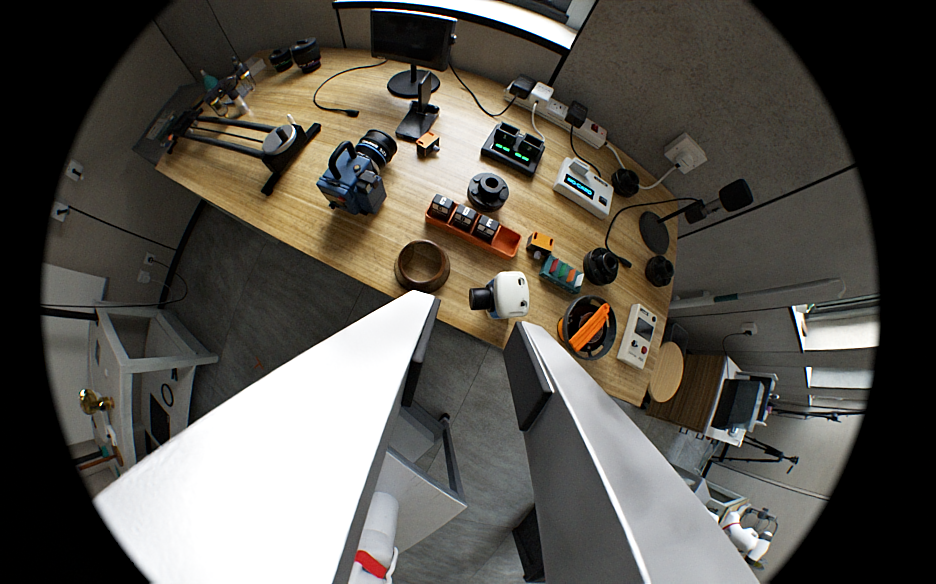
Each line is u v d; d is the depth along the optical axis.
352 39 0.403
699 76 0.186
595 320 0.338
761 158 0.209
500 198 0.367
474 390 1.255
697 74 0.185
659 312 0.439
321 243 0.368
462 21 0.316
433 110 0.401
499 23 0.296
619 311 0.423
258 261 1.171
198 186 0.336
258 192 0.359
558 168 0.442
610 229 0.442
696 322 1.025
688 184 0.441
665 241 0.450
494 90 0.452
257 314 1.140
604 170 0.462
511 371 0.062
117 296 0.531
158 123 0.365
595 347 0.358
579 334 0.332
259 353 1.117
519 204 0.419
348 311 1.218
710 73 0.161
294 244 0.361
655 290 0.443
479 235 0.386
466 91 0.442
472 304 0.327
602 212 0.413
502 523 1.172
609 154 0.473
